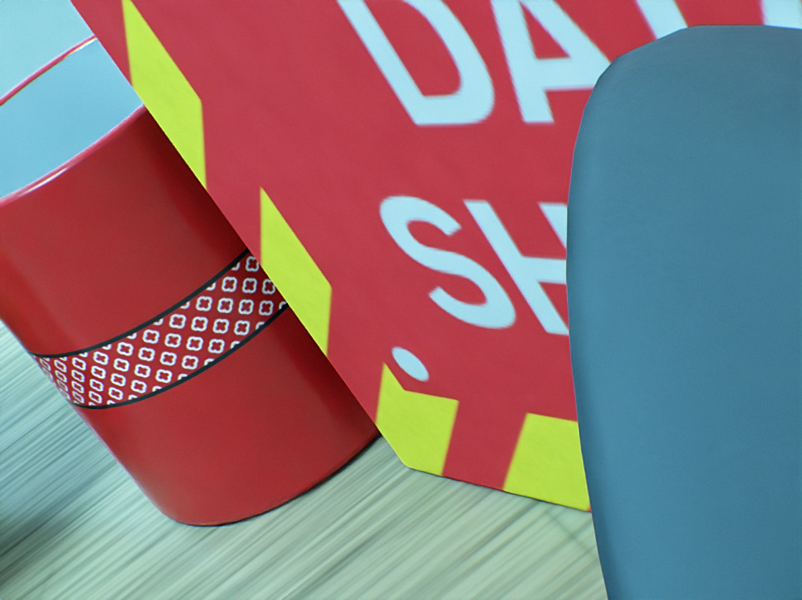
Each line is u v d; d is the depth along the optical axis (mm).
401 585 341
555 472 321
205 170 327
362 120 274
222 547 387
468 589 328
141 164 347
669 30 209
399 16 246
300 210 312
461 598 327
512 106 243
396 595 339
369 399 355
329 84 273
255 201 322
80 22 1140
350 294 324
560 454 314
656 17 209
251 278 364
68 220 348
